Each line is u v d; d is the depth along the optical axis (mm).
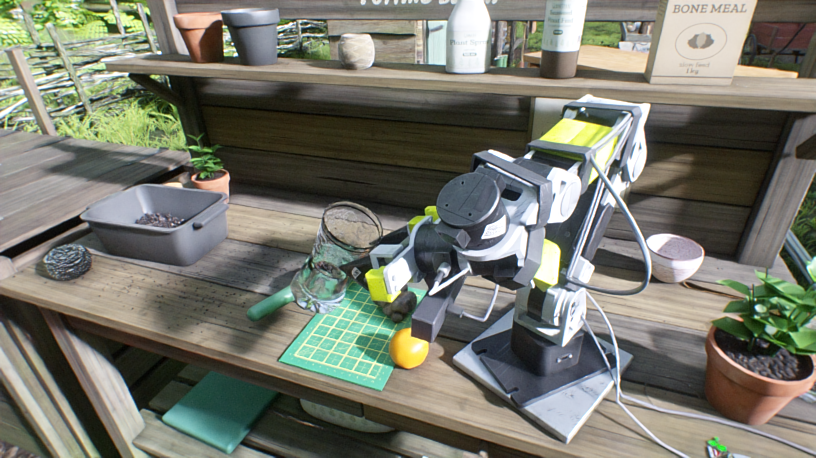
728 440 573
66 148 1756
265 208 1178
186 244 922
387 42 3188
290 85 1101
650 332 745
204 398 1264
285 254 981
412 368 691
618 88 708
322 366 695
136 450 1206
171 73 1002
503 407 626
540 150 503
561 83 744
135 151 1704
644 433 585
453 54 811
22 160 1652
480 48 803
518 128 957
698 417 599
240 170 1292
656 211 938
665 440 576
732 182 863
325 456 1133
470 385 660
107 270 947
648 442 574
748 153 830
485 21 786
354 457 1129
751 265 899
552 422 586
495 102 948
